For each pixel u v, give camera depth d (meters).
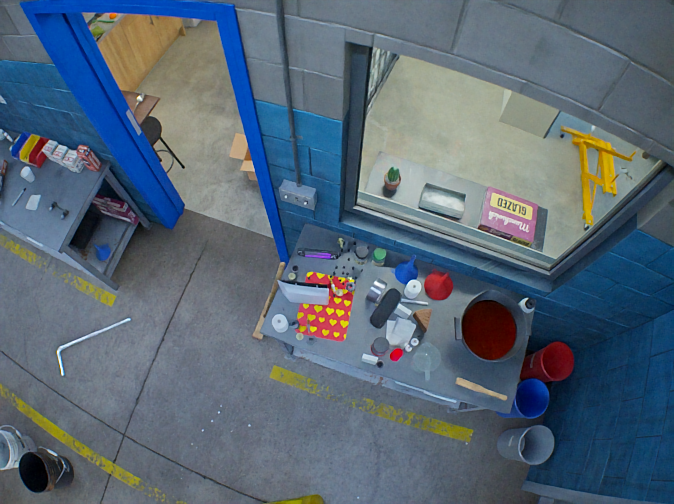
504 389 1.887
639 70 0.751
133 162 2.397
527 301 1.950
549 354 2.632
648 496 1.214
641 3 0.604
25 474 2.135
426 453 2.568
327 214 2.054
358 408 2.692
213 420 2.650
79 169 2.336
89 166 2.306
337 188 1.802
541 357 2.390
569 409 2.312
